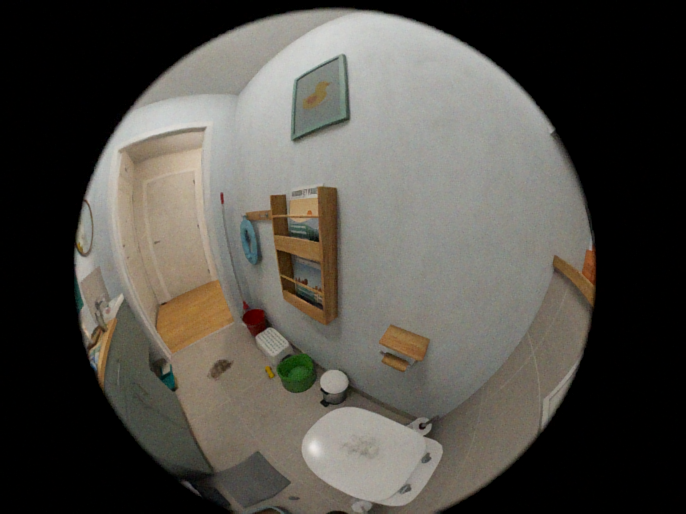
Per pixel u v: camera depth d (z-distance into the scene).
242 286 1.514
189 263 2.009
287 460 0.429
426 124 0.255
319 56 0.246
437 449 0.253
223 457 0.304
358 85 0.285
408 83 0.201
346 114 0.357
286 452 0.482
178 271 1.853
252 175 0.846
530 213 0.159
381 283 0.533
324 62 0.253
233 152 0.966
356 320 0.673
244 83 0.546
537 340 0.141
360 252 0.546
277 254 0.751
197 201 1.852
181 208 1.649
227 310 1.729
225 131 0.843
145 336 0.601
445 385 0.461
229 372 0.966
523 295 0.220
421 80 0.172
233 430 0.530
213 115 0.656
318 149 0.494
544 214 0.121
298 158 0.568
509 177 0.172
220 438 0.433
